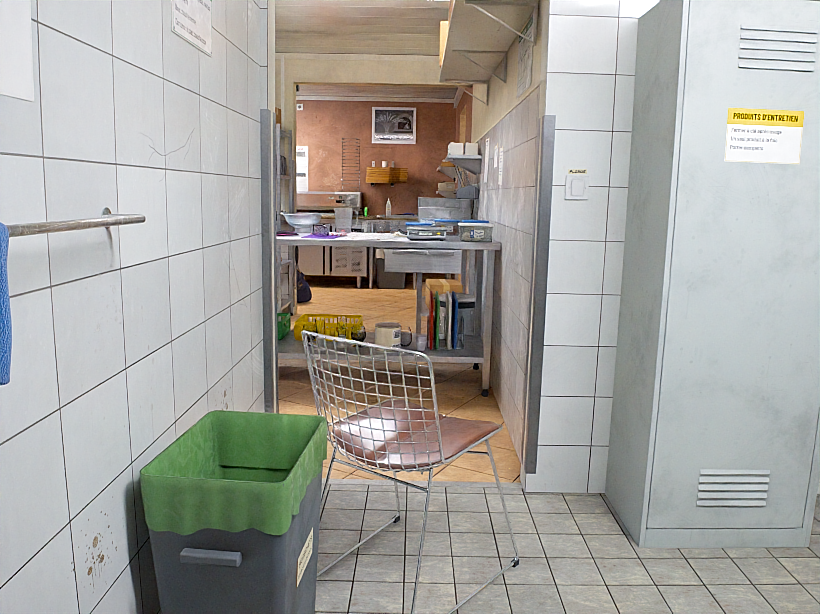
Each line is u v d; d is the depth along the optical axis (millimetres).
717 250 2003
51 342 1013
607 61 2309
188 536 1282
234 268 2063
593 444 2546
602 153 2363
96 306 1160
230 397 2047
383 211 8663
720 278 2018
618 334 2462
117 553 1254
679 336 2048
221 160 1893
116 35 1200
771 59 1908
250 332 2285
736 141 1948
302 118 8468
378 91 7940
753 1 1880
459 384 4058
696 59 1909
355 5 4299
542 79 2395
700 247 2002
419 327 5121
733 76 1917
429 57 5814
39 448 981
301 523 1422
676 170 1964
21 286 928
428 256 3656
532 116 2750
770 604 1855
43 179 977
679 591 1922
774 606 1843
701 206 1981
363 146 8525
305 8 4386
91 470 1149
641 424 2185
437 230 3706
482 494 2556
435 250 3645
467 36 3243
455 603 1856
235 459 1656
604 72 2316
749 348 2054
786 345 2052
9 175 891
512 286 3229
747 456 2114
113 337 1230
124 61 1239
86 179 1110
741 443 2107
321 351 3838
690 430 2100
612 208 2396
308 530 1507
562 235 2413
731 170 1963
